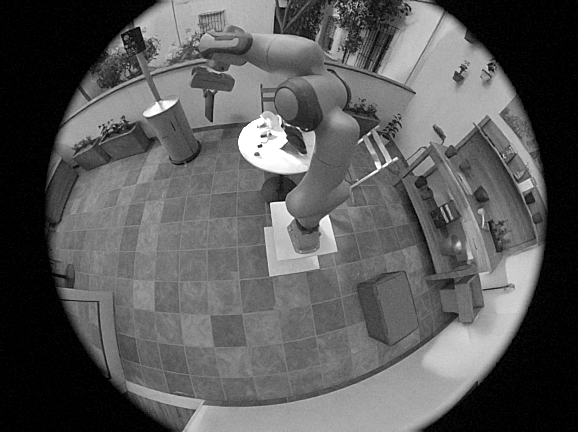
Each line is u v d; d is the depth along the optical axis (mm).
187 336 938
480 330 688
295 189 488
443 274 1193
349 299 1291
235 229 1432
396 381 715
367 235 1599
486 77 548
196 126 1850
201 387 737
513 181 601
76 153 1040
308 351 1048
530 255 456
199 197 1513
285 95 242
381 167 1067
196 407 608
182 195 1490
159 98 991
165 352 811
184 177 1589
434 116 1486
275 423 516
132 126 1381
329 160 344
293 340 1082
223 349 956
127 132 1270
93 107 805
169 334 902
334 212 1661
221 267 1264
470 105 930
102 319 623
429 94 1433
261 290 1236
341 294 1306
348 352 1065
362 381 868
